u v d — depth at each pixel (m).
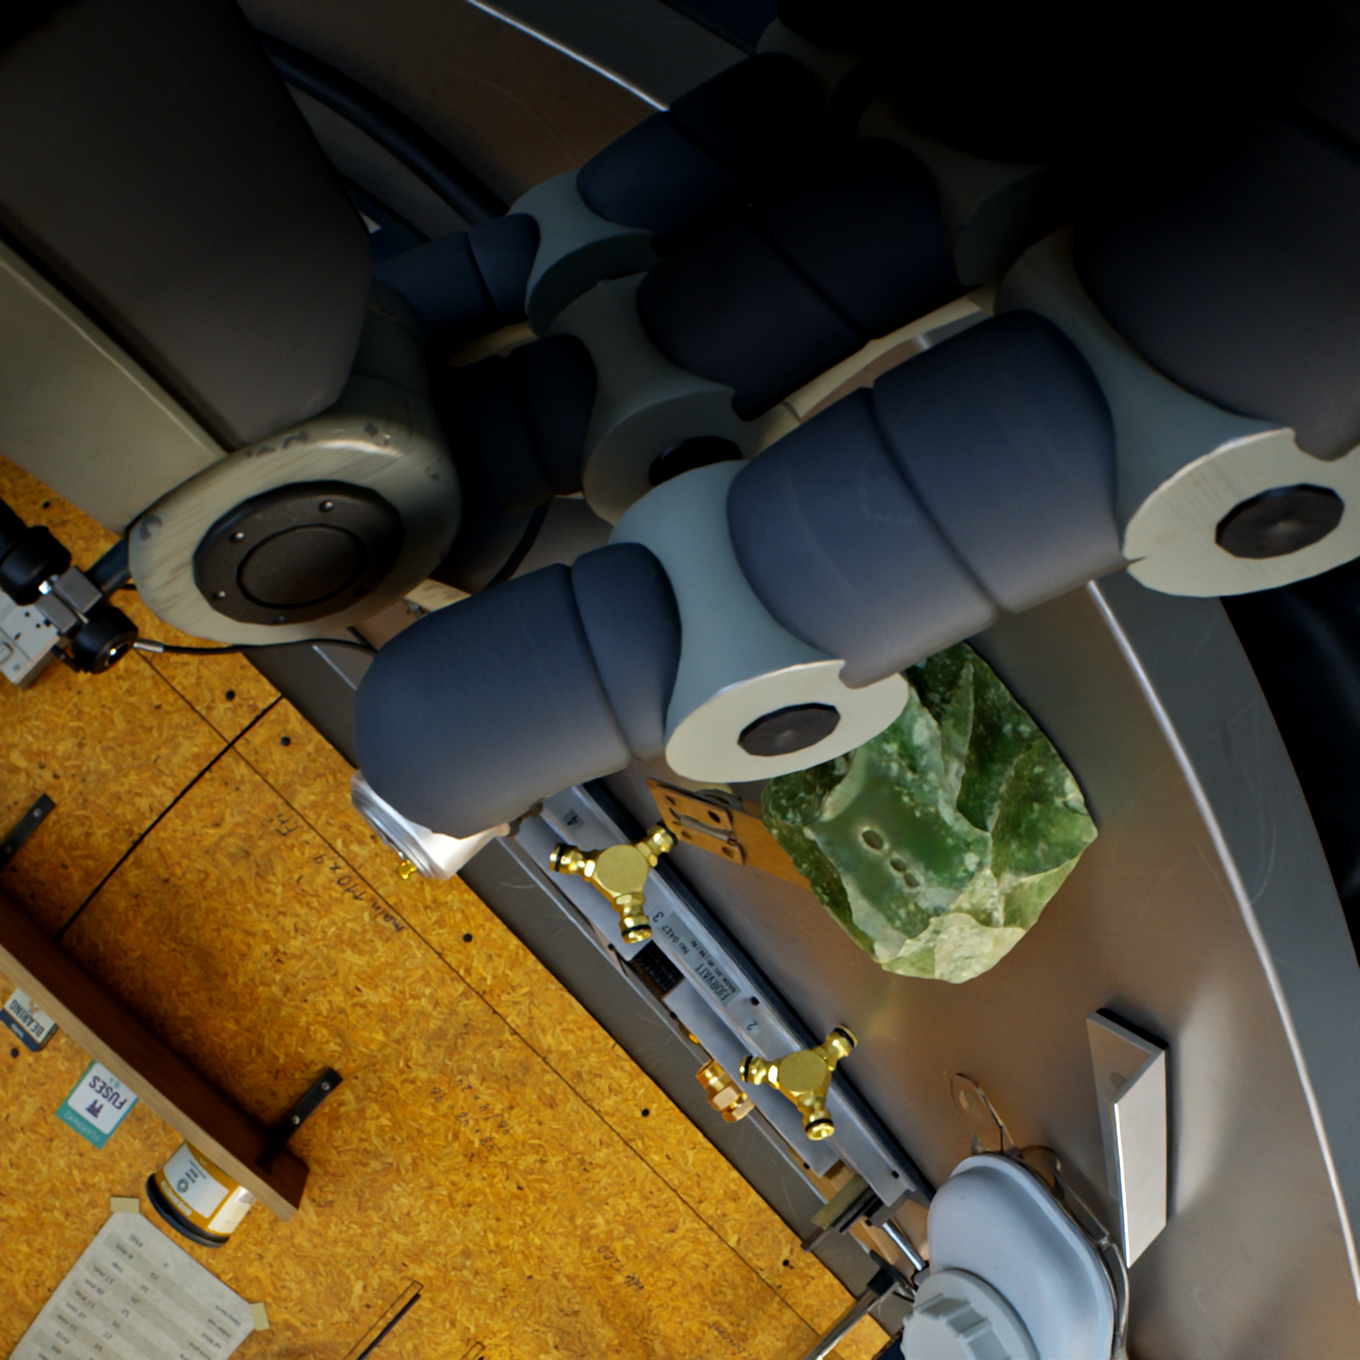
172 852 0.711
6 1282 0.778
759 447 0.059
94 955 0.713
